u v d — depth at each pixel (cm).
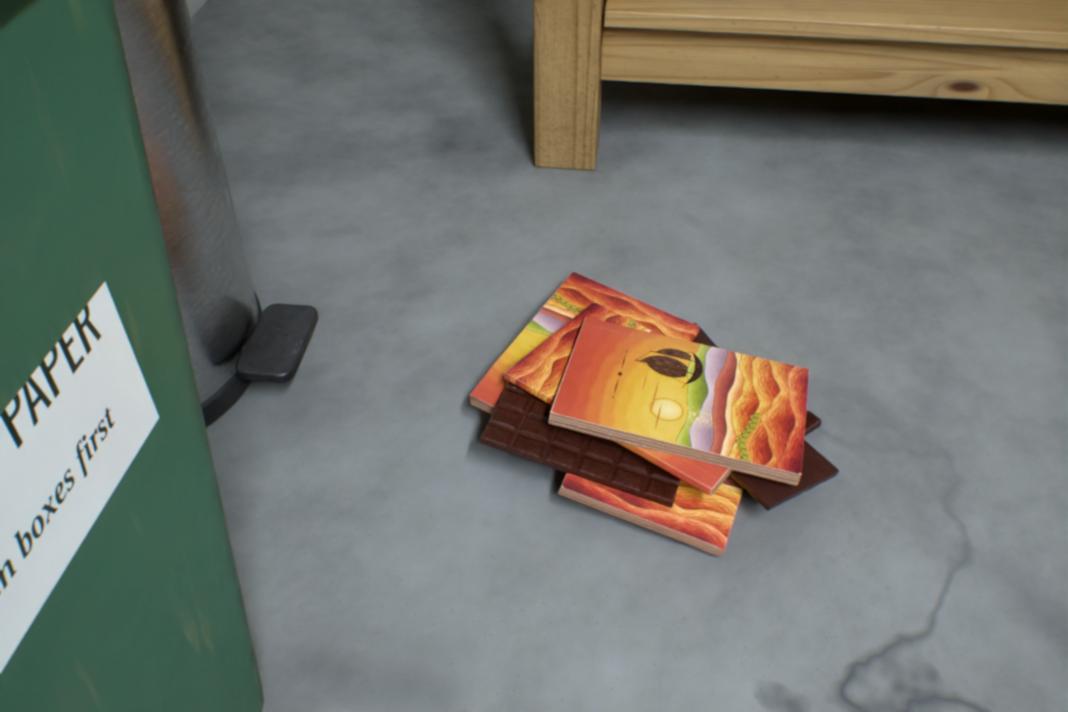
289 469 85.3
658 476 80.5
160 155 74.1
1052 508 82.2
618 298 97.3
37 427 37.7
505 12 151.3
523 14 150.8
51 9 35.3
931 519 81.3
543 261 106.4
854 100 131.6
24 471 37.2
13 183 34.6
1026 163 120.3
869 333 97.9
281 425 89.1
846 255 107.1
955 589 76.5
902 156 121.5
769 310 100.5
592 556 78.7
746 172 119.0
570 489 79.4
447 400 91.3
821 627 74.1
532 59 140.1
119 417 43.0
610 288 98.2
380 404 91.0
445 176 118.4
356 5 153.2
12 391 36.2
